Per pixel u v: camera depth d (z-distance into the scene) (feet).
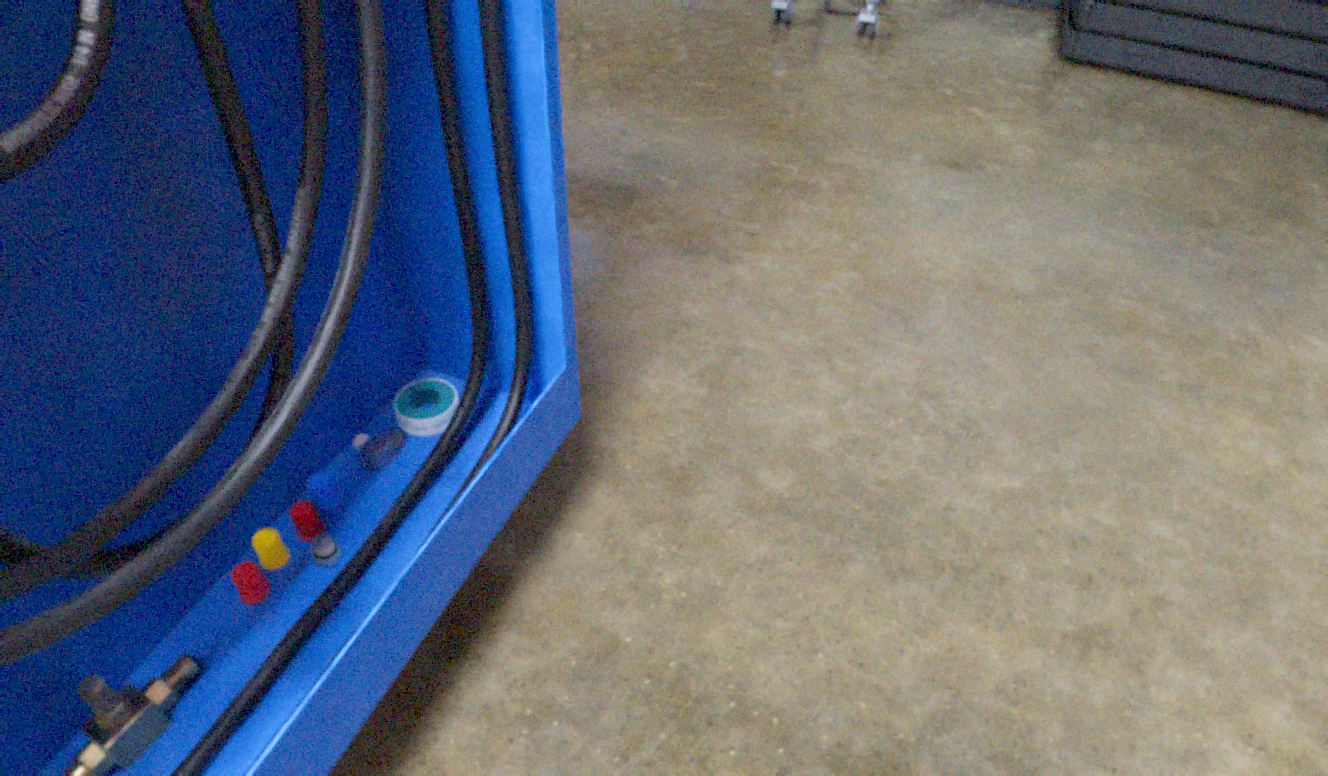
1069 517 2.479
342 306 1.259
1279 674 2.044
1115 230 3.947
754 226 3.827
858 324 3.242
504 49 1.551
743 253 3.635
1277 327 3.335
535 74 1.560
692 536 2.398
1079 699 1.998
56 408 1.231
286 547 1.756
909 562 2.338
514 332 2.033
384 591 1.688
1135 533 2.430
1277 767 1.843
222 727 1.393
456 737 1.894
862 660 2.088
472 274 1.859
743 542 2.385
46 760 1.347
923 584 2.278
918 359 3.079
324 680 1.311
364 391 2.030
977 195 4.172
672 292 3.379
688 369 2.995
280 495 1.818
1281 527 2.452
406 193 1.884
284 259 1.294
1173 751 1.883
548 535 2.385
